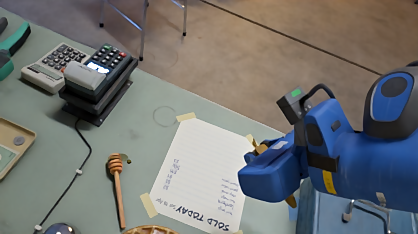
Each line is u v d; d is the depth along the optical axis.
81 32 2.149
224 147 0.847
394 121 0.391
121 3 2.432
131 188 0.726
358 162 0.415
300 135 0.495
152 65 2.097
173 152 0.806
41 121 0.785
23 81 0.846
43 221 0.642
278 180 0.472
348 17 3.011
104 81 0.771
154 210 0.705
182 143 0.828
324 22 2.866
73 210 0.671
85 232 0.650
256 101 2.090
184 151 0.814
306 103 0.491
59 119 0.798
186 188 0.753
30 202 0.663
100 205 0.689
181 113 0.889
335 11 3.029
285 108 0.486
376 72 2.573
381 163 0.389
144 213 0.698
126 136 0.807
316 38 2.683
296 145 0.509
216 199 0.751
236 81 2.169
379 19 3.116
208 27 2.475
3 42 0.867
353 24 2.950
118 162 0.731
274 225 0.742
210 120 0.895
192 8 2.585
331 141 0.444
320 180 0.457
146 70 2.058
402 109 0.390
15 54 0.897
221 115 0.915
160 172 0.765
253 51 2.407
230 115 0.922
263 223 0.740
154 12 2.449
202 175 0.783
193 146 0.829
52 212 0.660
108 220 0.673
